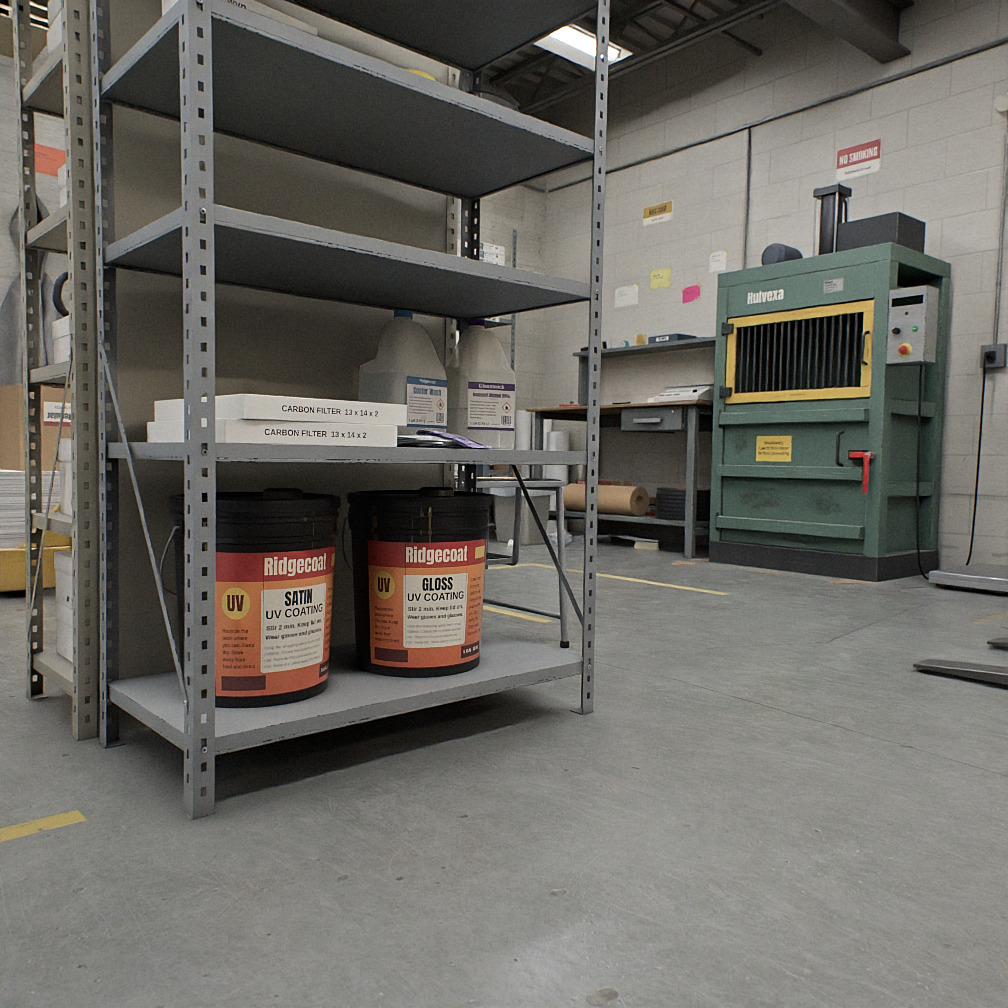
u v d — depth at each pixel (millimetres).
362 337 2073
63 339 1901
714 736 1777
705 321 5654
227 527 1483
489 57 2102
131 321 1727
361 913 1075
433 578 1720
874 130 4805
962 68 4468
